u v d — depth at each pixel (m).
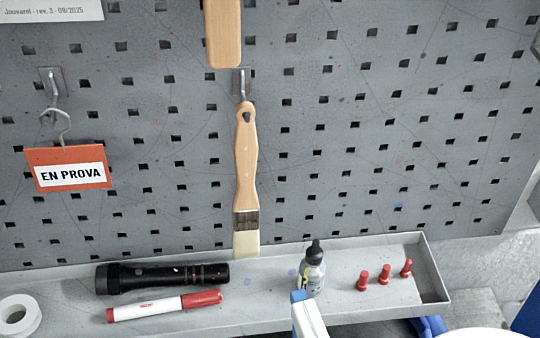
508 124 0.693
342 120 0.652
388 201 0.765
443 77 0.628
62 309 0.752
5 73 0.553
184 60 0.567
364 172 0.718
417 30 0.581
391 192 0.753
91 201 0.689
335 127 0.658
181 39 0.551
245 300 0.766
